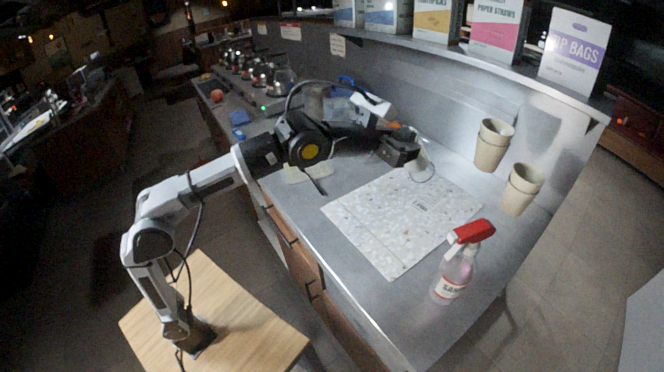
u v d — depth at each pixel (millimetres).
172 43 6888
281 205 768
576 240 1564
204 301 634
